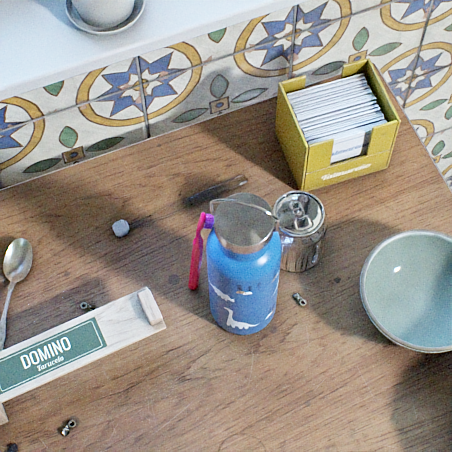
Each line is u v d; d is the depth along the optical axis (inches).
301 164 41.13
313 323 39.83
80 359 37.22
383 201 42.78
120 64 41.67
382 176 43.45
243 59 45.09
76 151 46.09
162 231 42.10
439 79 54.61
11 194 43.12
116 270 41.15
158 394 38.32
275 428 37.57
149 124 46.63
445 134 61.33
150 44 39.04
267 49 45.17
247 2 39.82
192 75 44.55
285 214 38.52
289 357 39.07
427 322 39.42
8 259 41.19
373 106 41.31
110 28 38.93
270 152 44.16
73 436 37.46
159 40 39.05
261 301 36.67
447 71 54.17
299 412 37.89
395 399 38.13
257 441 37.31
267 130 44.78
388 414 37.82
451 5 48.34
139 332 37.78
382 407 37.97
